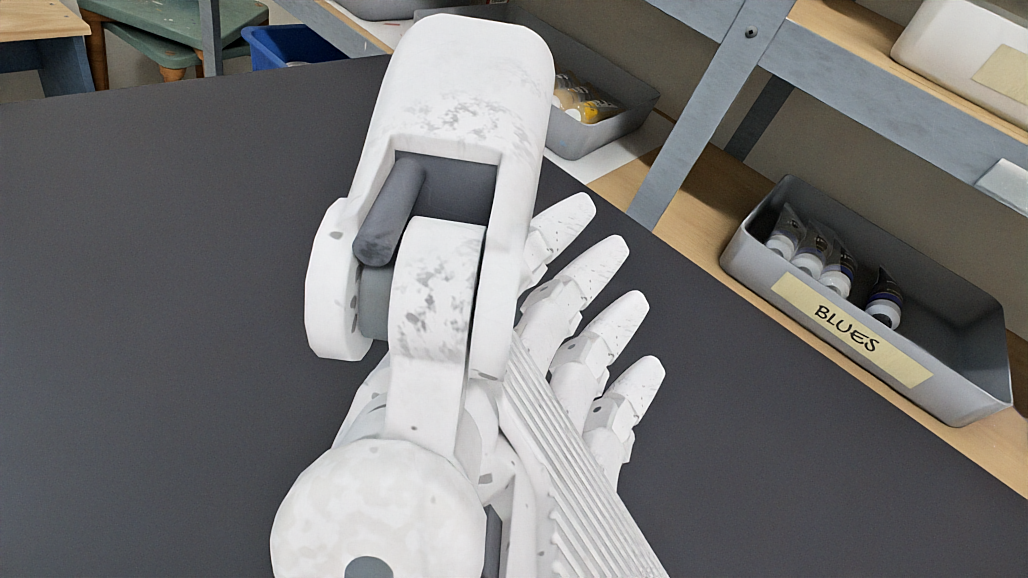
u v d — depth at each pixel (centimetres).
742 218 70.3
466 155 5.1
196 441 24.1
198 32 110.2
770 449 35.0
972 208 71.5
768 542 30.0
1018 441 55.1
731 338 41.9
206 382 26.1
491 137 5.1
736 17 45.2
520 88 5.5
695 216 66.5
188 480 22.9
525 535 5.8
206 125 39.5
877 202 77.6
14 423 22.4
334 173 40.4
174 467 23.1
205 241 32.1
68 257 28.5
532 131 5.5
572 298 16.9
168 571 20.6
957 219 72.9
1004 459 52.2
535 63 5.9
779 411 37.8
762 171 85.0
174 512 22.0
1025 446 54.8
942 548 33.8
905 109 41.3
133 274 29.0
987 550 34.9
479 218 5.6
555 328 15.3
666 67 87.1
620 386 17.4
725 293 45.9
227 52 118.2
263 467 24.3
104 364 25.2
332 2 76.2
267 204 35.9
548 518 6.2
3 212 29.1
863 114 43.0
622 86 80.1
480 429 6.4
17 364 24.0
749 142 82.3
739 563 28.5
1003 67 40.3
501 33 6.1
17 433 22.1
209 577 20.8
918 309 67.7
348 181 40.2
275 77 47.0
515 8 84.4
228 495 23.0
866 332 52.8
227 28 115.1
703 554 28.2
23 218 29.2
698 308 43.2
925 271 67.3
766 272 56.2
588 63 81.6
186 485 22.8
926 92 40.2
